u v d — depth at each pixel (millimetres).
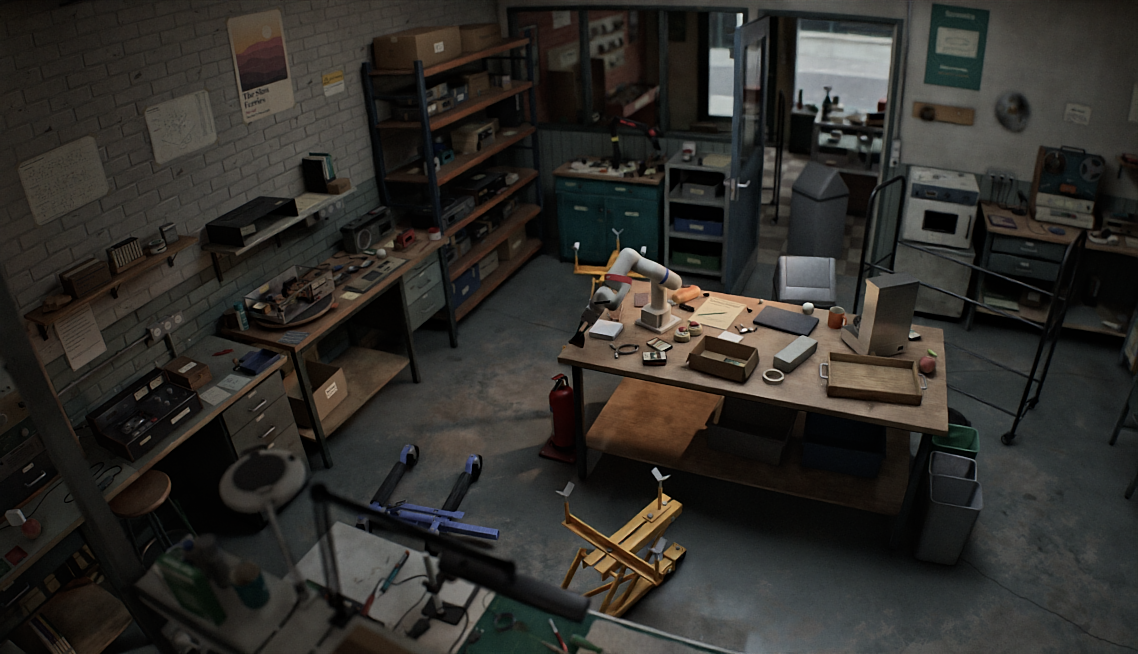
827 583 3045
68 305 2698
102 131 2872
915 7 4470
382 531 3518
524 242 6212
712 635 2863
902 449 3500
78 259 2883
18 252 2591
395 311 4513
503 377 4712
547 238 6736
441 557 1693
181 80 3219
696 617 2955
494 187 5421
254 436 3337
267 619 1549
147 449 2780
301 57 3953
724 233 5495
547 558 3320
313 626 1534
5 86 2381
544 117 7043
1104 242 4108
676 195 5598
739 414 3800
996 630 2674
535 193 6590
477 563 1675
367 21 4417
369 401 4544
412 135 5120
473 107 4899
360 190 4700
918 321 5025
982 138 4688
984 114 4602
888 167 5105
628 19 8701
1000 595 2834
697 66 9316
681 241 6018
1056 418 3887
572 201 5870
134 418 2868
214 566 1594
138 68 2976
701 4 5128
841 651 2715
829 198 5625
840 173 6724
